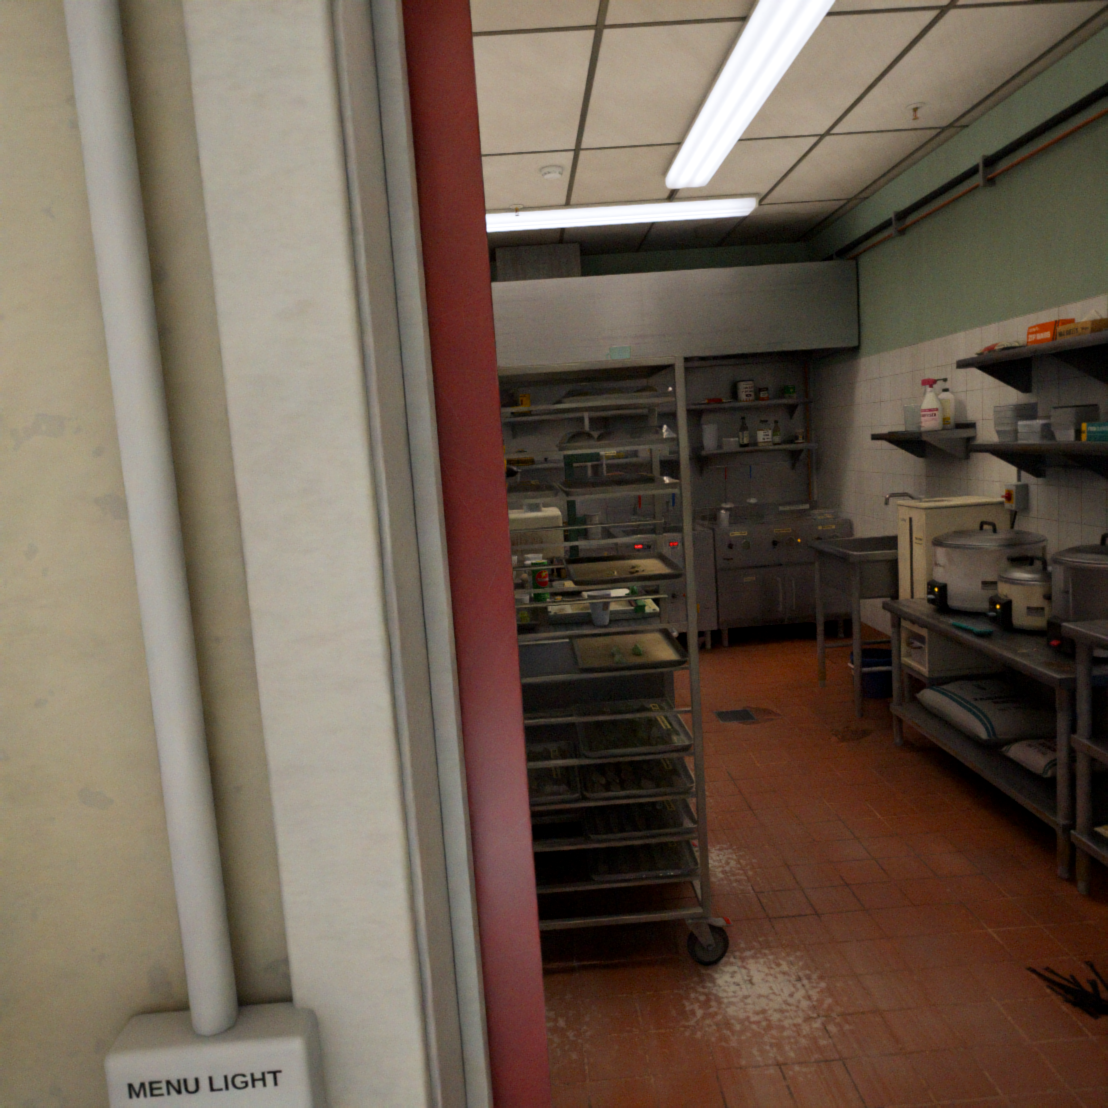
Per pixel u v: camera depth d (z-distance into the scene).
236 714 0.353
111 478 0.340
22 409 0.336
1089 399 3.443
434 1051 0.373
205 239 0.331
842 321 5.654
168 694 0.326
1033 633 3.260
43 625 0.346
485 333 0.491
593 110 3.662
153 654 0.325
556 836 3.031
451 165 0.479
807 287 5.622
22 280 0.331
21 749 0.351
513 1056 0.541
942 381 4.627
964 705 3.641
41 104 0.324
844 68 3.412
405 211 0.407
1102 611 2.806
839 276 5.621
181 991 0.366
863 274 5.563
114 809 0.356
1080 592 2.854
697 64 3.278
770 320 5.638
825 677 5.047
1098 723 3.532
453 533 0.502
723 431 6.685
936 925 2.612
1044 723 3.457
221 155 0.317
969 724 3.545
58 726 0.351
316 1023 0.355
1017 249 3.858
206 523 0.344
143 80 0.324
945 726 3.729
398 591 0.356
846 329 5.661
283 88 0.315
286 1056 0.336
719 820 3.420
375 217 0.367
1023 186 3.779
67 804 0.355
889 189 5.098
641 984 2.426
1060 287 3.575
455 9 0.470
